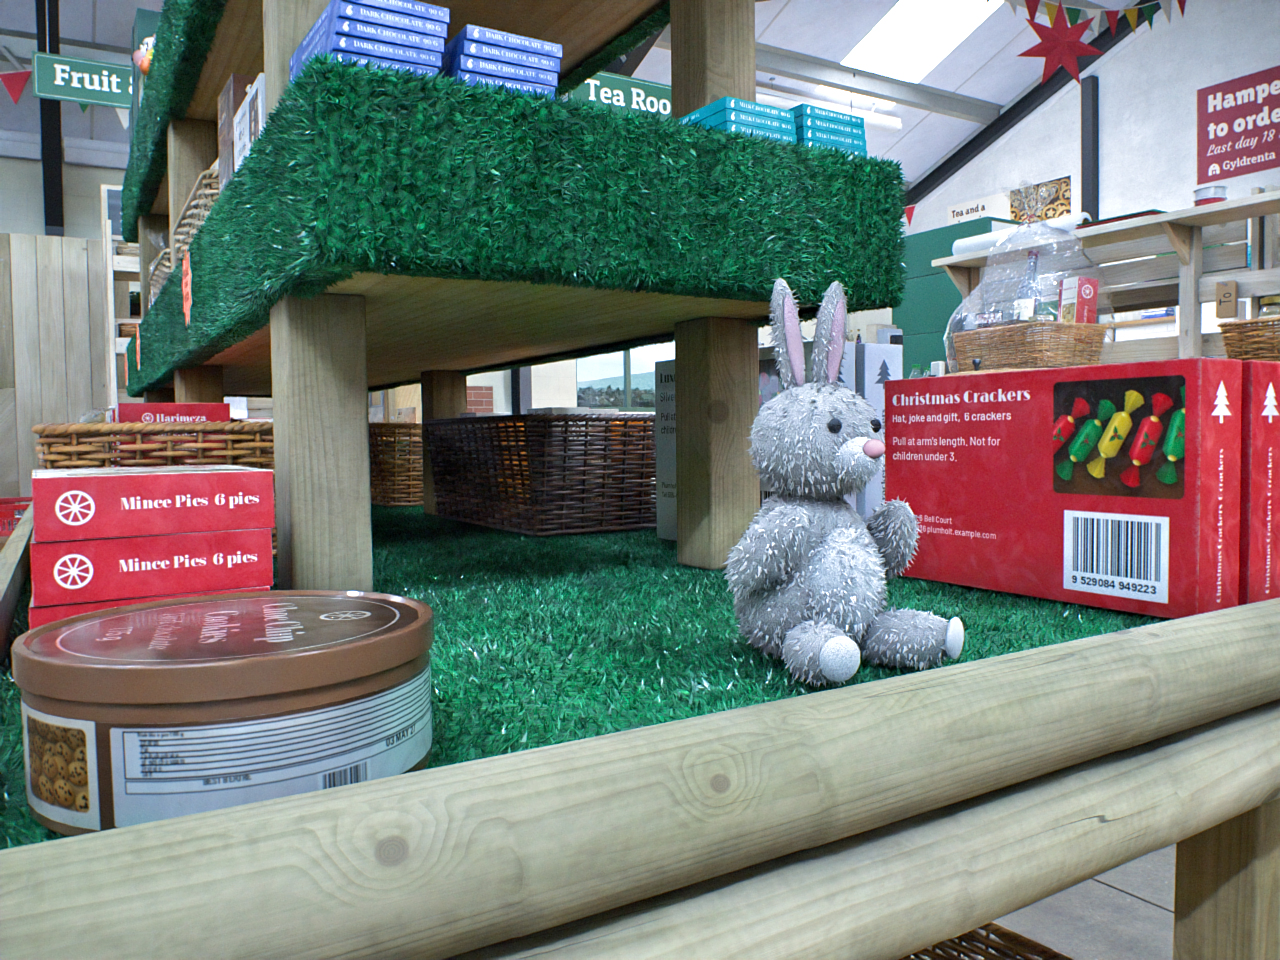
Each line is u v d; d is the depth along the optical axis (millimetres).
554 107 715
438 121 667
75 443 1073
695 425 1065
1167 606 740
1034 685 483
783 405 599
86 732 348
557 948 355
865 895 419
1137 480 758
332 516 838
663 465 1351
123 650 375
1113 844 509
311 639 392
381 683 390
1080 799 505
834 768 403
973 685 468
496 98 691
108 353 4157
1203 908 824
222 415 1190
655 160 762
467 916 321
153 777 345
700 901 389
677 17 1066
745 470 1070
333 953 297
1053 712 481
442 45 695
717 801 373
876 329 3210
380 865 307
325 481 833
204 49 1289
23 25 6301
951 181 10190
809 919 402
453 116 675
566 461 1413
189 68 1349
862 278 880
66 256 4391
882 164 892
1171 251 2865
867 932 415
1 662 663
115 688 342
